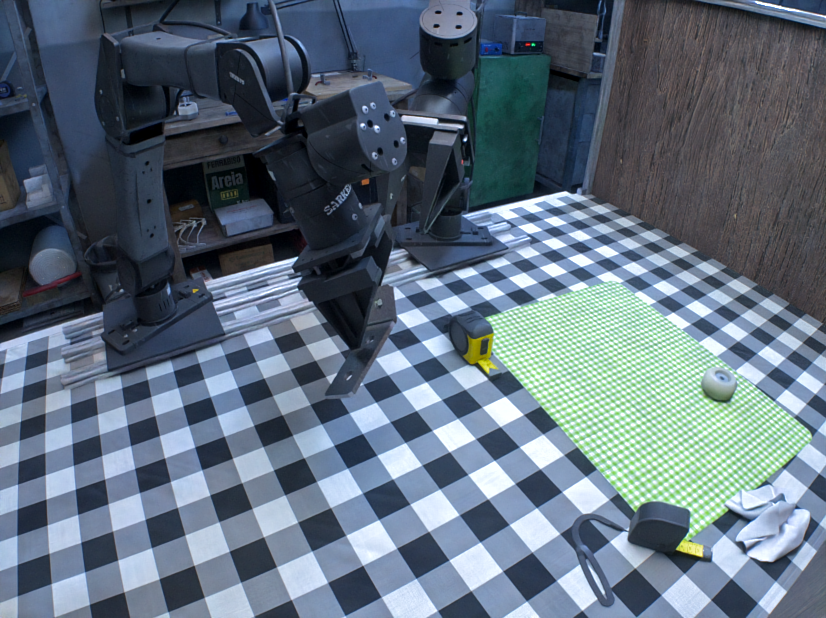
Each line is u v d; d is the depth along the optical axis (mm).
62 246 1917
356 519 545
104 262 1732
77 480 549
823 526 523
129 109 507
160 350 723
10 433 593
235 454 609
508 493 581
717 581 479
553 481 596
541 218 1206
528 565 505
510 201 3098
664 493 578
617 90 1170
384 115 393
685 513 489
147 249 665
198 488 562
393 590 478
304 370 743
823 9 3442
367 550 514
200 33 2029
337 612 455
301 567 493
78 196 2080
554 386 732
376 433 651
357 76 2246
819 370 771
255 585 471
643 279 994
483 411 690
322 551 510
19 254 2029
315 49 2364
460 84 547
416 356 779
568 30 2499
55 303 1892
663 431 662
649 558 508
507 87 2569
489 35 2852
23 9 1558
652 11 1010
